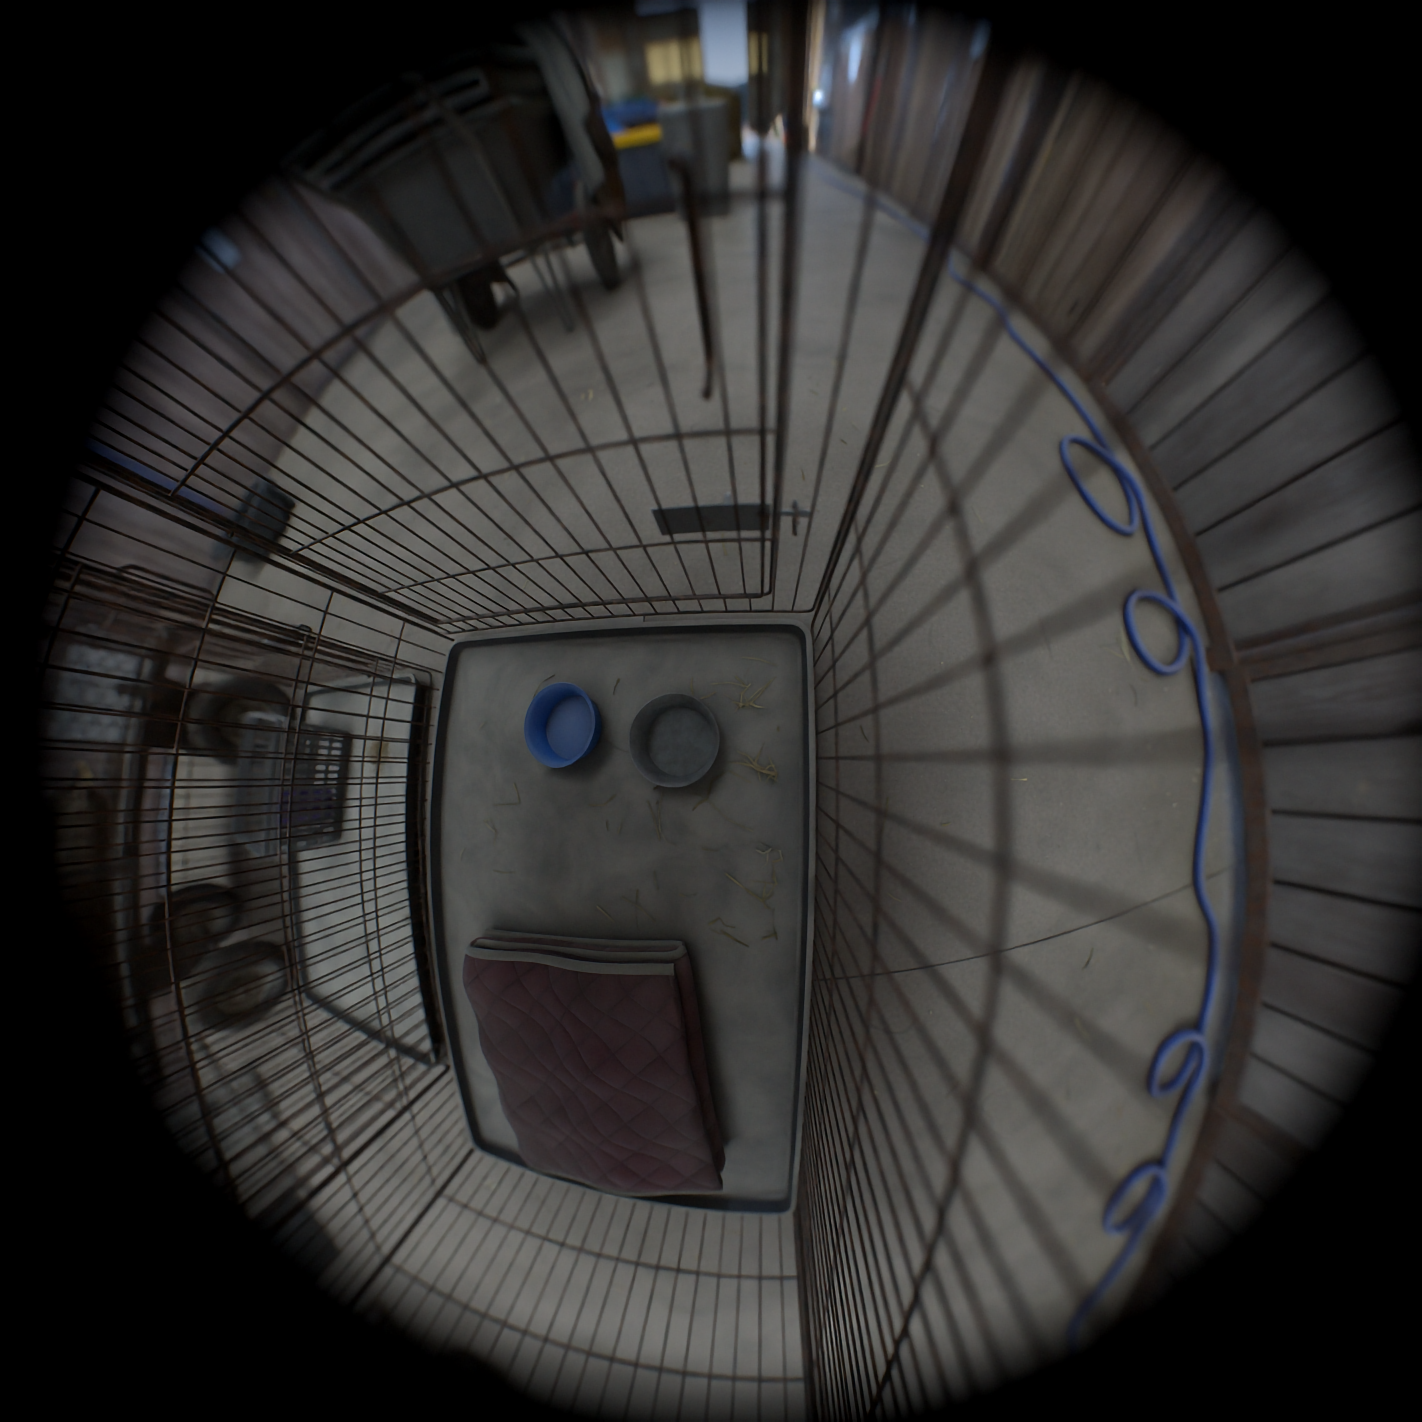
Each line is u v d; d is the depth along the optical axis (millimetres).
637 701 494
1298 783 274
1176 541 536
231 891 422
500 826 466
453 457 667
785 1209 298
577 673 507
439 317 998
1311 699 256
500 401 705
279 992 357
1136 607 511
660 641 510
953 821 459
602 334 748
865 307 736
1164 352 391
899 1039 395
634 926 434
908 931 431
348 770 495
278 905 450
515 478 623
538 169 346
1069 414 629
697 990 413
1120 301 429
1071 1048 359
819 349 677
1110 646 497
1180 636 487
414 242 347
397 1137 335
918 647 510
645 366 686
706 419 624
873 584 532
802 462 588
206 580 686
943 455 588
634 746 441
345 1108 340
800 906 431
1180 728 458
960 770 472
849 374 649
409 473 676
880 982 418
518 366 745
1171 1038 320
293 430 929
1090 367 617
